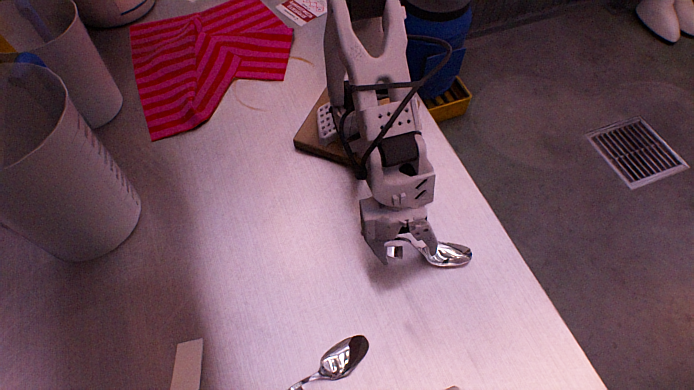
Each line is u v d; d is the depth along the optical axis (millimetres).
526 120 1817
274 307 483
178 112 632
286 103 647
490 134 1776
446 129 1789
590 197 1616
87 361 452
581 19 2175
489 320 476
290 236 530
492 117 1825
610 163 1701
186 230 533
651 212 1583
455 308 483
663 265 1473
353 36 361
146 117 629
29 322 473
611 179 1660
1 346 459
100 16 713
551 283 1438
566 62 2007
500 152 1727
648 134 1803
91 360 452
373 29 410
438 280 500
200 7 768
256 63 690
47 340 463
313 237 529
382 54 372
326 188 567
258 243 524
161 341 463
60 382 441
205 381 442
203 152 597
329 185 569
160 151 598
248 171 581
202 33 704
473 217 545
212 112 635
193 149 600
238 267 508
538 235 1532
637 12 2163
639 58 2023
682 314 1384
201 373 446
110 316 477
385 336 467
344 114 442
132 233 531
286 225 538
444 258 513
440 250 518
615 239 1525
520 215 1574
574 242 1518
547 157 1715
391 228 422
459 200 558
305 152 598
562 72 1971
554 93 1901
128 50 708
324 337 466
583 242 1518
